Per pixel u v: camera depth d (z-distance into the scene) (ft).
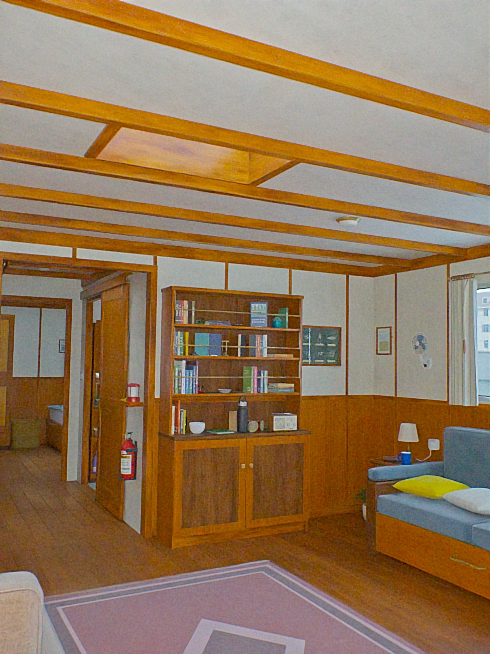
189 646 9.261
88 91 6.708
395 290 17.725
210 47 5.363
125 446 15.584
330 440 17.628
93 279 20.599
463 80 6.317
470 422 15.090
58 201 10.667
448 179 9.491
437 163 8.931
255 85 6.502
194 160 9.554
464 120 6.866
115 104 7.039
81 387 21.868
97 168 8.953
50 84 6.551
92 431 21.580
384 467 14.265
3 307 30.788
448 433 14.739
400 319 17.509
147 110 7.194
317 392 17.492
